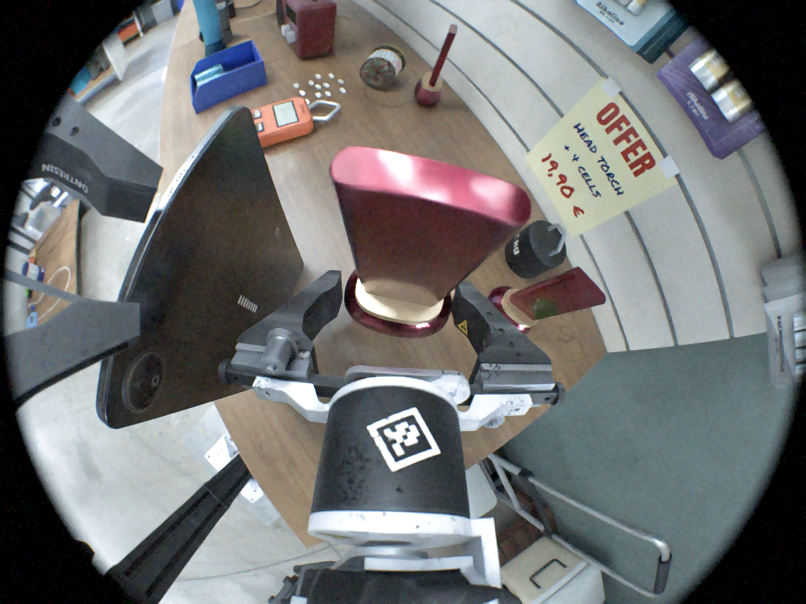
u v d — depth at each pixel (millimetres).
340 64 418
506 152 444
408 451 76
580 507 428
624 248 321
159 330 93
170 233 84
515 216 61
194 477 920
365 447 78
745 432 167
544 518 632
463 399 110
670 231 239
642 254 295
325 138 377
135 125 1088
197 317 126
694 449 276
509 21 255
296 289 331
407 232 78
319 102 370
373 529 57
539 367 131
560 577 590
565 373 395
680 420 309
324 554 984
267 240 194
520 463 1056
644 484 411
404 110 420
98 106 977
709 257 195
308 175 360
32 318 560
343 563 73
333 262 347
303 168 361
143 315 79
